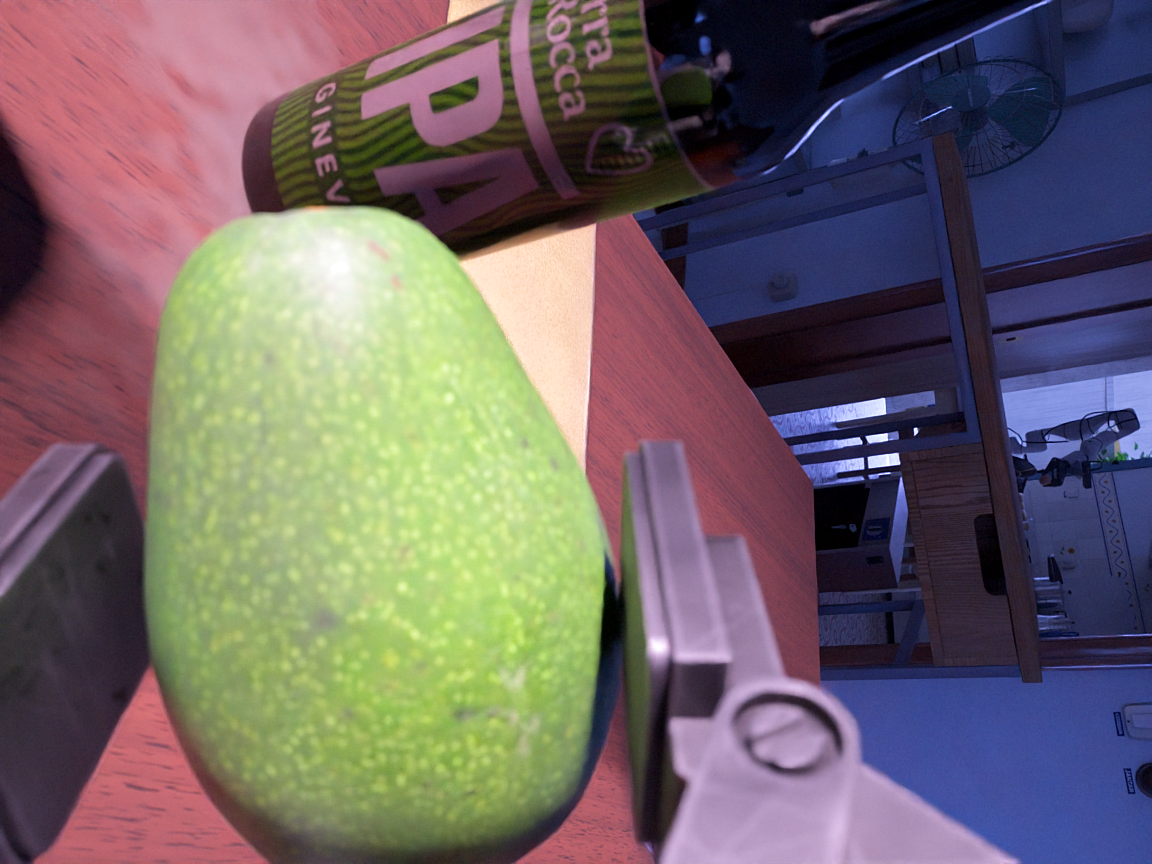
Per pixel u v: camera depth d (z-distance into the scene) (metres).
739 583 0.099
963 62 2.656
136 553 0.114
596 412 0.426
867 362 2.701
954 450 1.666
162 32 0.229
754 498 0.638
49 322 0.191
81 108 0.205
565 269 0.411
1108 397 8.838
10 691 0.088
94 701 0.103
